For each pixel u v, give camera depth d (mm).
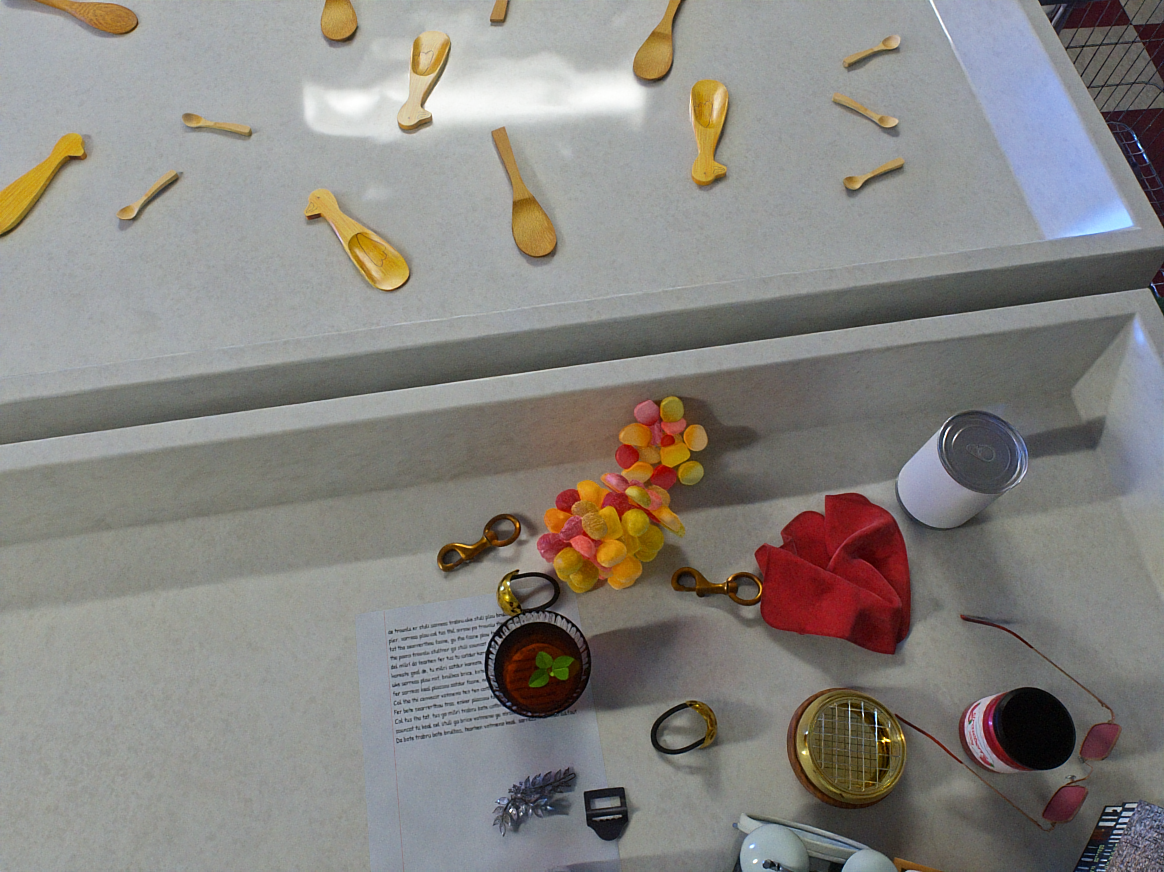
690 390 831
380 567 822
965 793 743
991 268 874
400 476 844
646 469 842
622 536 763
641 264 968
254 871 713
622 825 728
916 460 810
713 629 800
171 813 731
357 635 795
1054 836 729
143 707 767
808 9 1140
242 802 735
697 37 1116
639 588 816
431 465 841
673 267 967
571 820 732
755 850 609
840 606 776
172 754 751
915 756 755
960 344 844
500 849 722
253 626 798
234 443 792
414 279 957
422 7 1135
